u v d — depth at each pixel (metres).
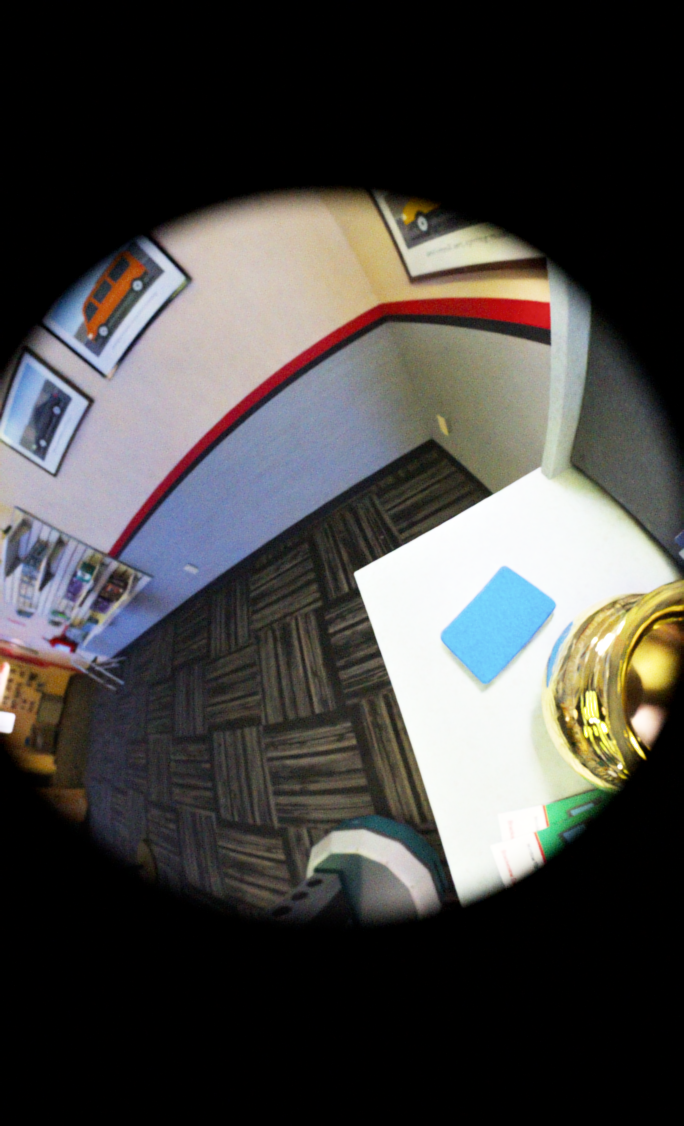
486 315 0.418
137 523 1.460
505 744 0.165
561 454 0.211
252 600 1.847
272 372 1.003
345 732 1.037
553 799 0.117
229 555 1.937
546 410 0.460
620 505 0.180
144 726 1.941
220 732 1.417
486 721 0.185
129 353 0.735
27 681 4.100
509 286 0.297
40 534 1.212
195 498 1.452
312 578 1.614
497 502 0.277
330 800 0.890
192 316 0.713
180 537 1.663
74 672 4.578
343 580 1.472
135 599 2.088
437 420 1.204
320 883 0.471
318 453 1.423
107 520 1.361
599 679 0.092
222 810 1.103
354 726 1.031
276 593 1.735
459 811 0.153
